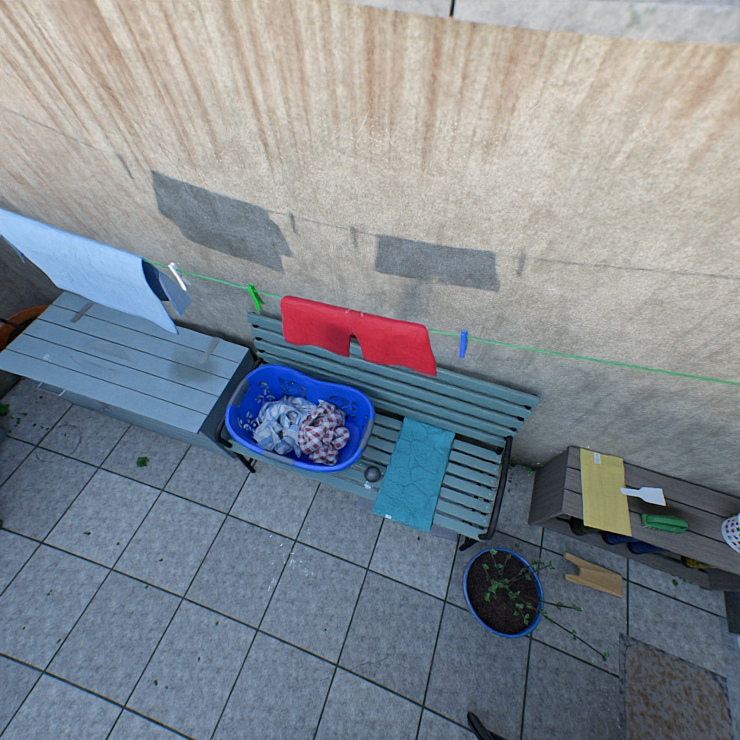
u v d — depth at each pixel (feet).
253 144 3.314
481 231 3.261
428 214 3.292
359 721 5.593
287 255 4.381
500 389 4.856
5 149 4.561
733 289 3.014
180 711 5.675
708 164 2.407
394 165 3.028
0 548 6.700
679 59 2.085
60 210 5.224
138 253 5.465
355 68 2.574
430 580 6.380
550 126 2.479
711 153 2.360
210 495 7.042
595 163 2.571
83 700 5.765
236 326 6.378
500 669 5.855
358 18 2.361
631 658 5.913
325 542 6.653
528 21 2.054
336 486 5.705
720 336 3.405
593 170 2.609
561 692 5.748
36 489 7.138
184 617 6.178
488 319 4.152
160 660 5.940
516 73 2.319
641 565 6.507
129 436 7.590
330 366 5.664
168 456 7.393
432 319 4.472
